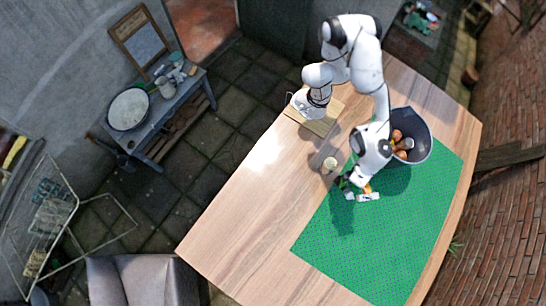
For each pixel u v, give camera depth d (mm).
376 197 860
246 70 2546
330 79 1006
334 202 1191
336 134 1317
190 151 2231
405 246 1107
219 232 1141
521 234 838
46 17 828
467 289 1039
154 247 1928
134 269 1426
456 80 2594
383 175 1238
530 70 1243
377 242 1119
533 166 959
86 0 1000
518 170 1122
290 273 1076
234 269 1081
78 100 1401
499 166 1269
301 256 1103
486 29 2622
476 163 1546
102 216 2002
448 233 1120
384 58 1521
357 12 1697
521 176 1064
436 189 1207
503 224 1048
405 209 1173
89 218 1989
